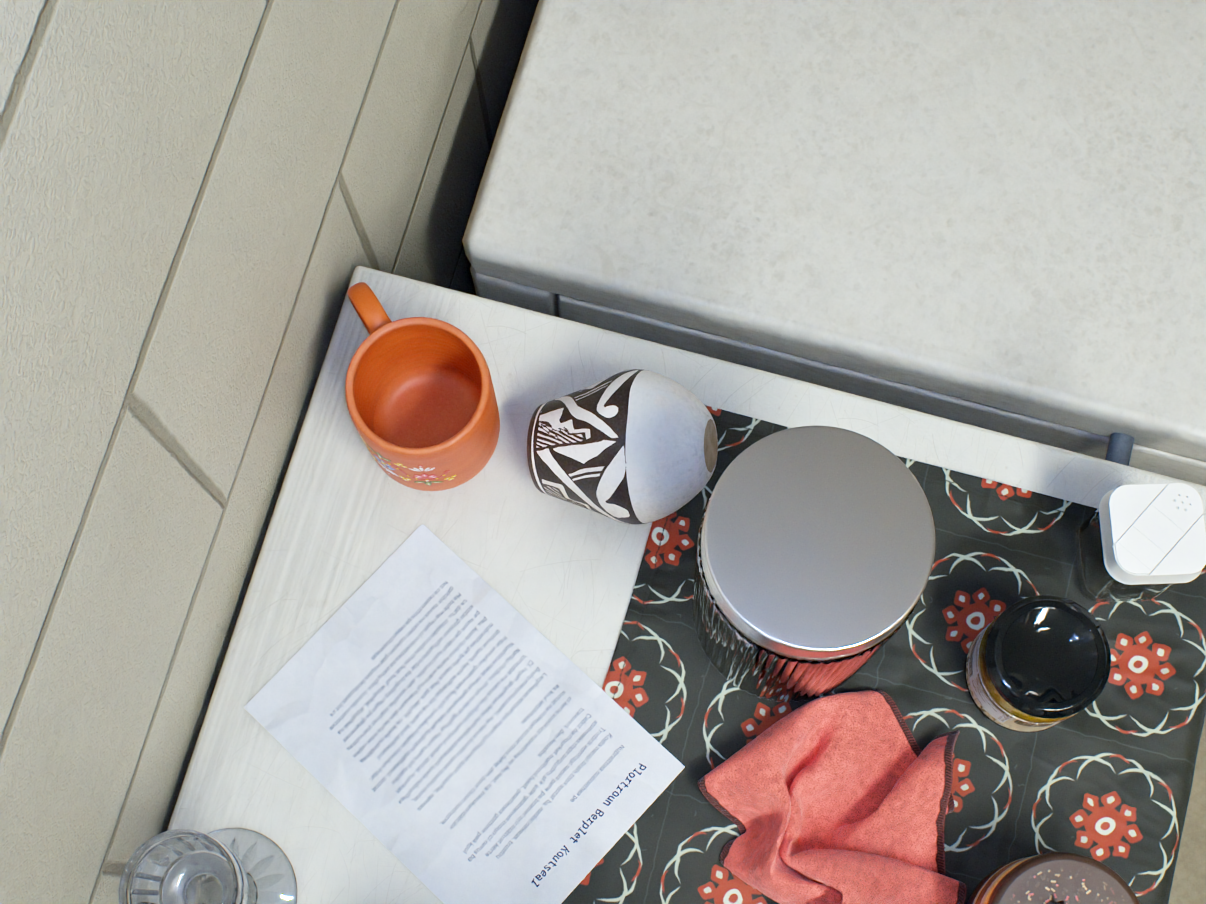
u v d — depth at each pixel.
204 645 1.040
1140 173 1.229
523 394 1.102
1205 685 1.049
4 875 0.818
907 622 1.061
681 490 1.018
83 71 0.677
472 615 1.066
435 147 1.289
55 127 0.666
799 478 0.875
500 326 1.113
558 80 1.254
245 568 1.084
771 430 1.092
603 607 1.068
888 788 1.034
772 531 0.868
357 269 1.125
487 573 1.074
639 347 1.108
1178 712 1.043
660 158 1.237
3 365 0.676
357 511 1.085
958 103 1.245
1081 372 1.194
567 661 1.059
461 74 1.310
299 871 1.031
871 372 1.229
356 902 1.026
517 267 1.229
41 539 0.757
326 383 1.105
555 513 1.083
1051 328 1.202
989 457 1.087
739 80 1.251
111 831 0.959
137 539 0.877
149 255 0.794
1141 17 1.259
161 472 0.886
